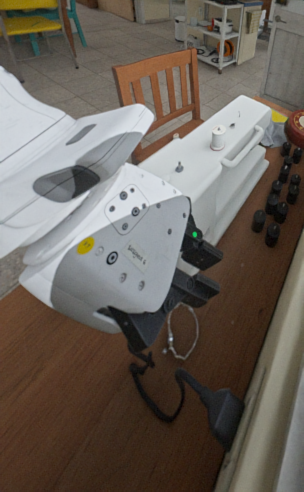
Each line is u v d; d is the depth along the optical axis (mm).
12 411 304
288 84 2242
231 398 216
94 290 149
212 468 298
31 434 293
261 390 203
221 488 172
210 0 2509
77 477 276
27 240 143
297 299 262
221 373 367
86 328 379
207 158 430
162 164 398
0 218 123
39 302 393
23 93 157
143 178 216
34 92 1823
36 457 281
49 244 150
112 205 176
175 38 3439
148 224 194
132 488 277
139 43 3066
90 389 330
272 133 893
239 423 205
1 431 291
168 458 298
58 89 1915
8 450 281
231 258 510
